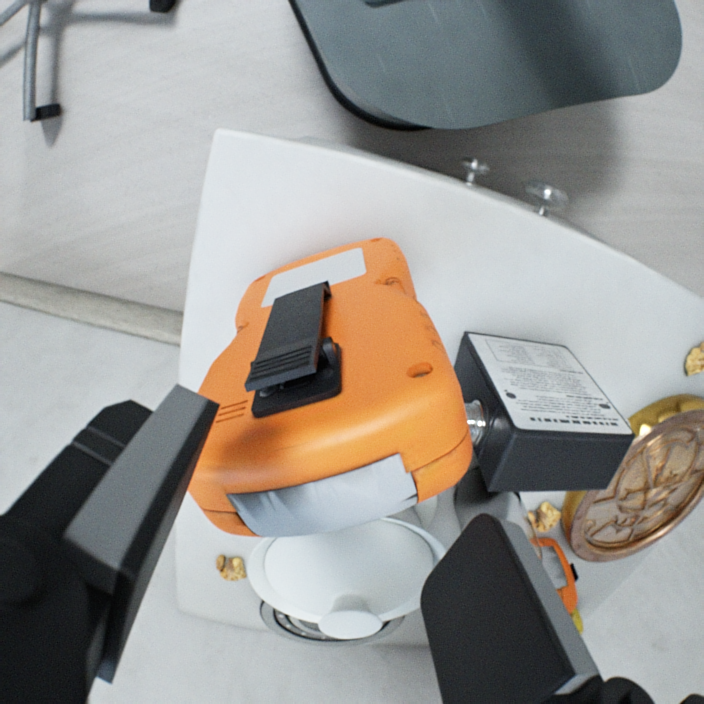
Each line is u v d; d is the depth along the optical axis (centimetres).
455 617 6.2
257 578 21.0
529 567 5.7
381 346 10.6
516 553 5.9
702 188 68.7
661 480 26.1
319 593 19.5
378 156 47.2
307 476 8.7
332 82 57.9
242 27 57.7
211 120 65.2
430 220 19.3
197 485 9.3
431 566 20.7
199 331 21.5
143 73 60.0
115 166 67.5
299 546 19.1
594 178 69.9
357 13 34.6
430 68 37.5
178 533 28.5
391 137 67.7
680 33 31.7
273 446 8.7
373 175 18.3
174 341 72.8
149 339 72.4
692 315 21.5
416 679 34.1
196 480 9.3
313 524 9.4
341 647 36.0
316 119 66.1
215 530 28.2
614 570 33.5
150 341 72.2
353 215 19.1
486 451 17.1
